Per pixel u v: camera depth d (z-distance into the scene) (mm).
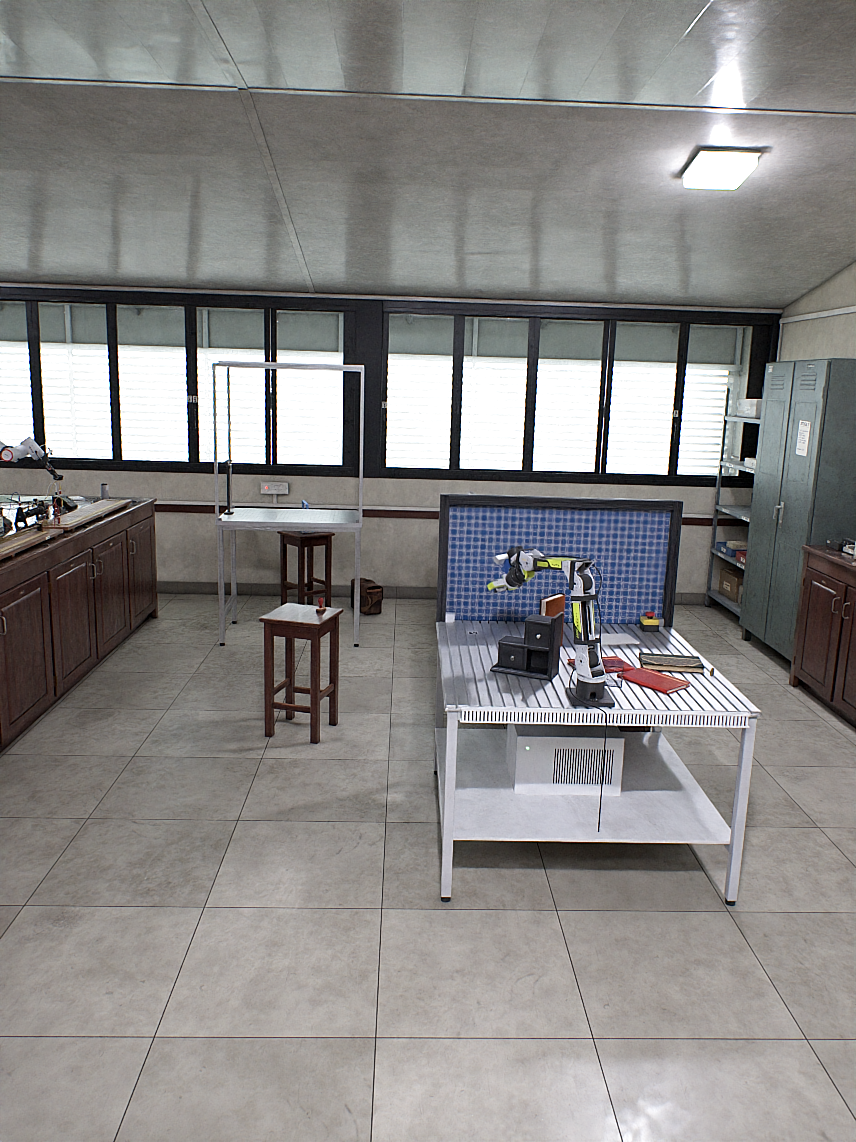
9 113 4089
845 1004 2581
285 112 4020
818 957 2793
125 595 5694
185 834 3424
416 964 2699
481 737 3876
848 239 5408
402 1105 2171
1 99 3964
